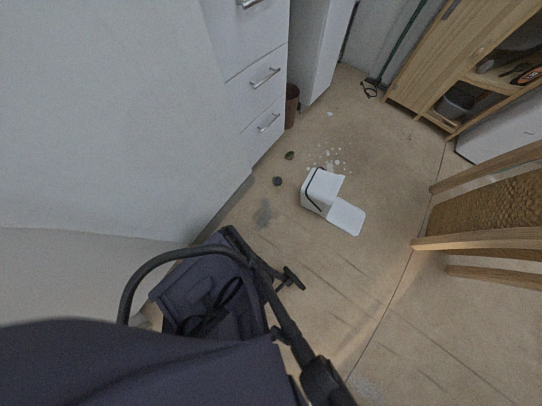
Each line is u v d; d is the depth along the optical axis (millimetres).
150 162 331
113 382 51
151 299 418
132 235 395
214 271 452
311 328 768
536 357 711
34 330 57
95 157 229
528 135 805
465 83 1025
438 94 940
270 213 951
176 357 80
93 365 52
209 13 273
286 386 139
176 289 434
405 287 820
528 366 700
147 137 292
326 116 1190
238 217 945
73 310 388
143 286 642
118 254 437
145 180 345
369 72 1388
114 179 278
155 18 192
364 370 698
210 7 268
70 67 164
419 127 1184
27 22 143
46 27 148
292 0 593
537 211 451
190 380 76
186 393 70
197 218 648
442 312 771
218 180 621
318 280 840
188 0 207
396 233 915
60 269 308
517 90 764
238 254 367
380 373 690
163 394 62
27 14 142
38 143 174
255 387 113
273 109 734
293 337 219
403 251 882
